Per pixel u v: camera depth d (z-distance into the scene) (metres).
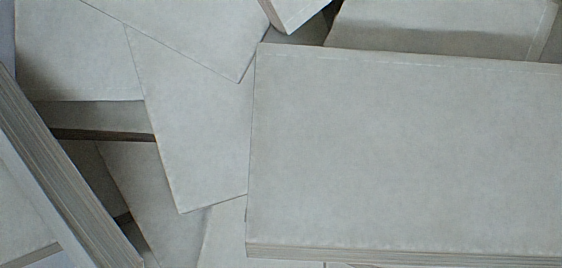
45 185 0.563
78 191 0.564
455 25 0.577
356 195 0.510
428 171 0.522
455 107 0.541
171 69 0.586
